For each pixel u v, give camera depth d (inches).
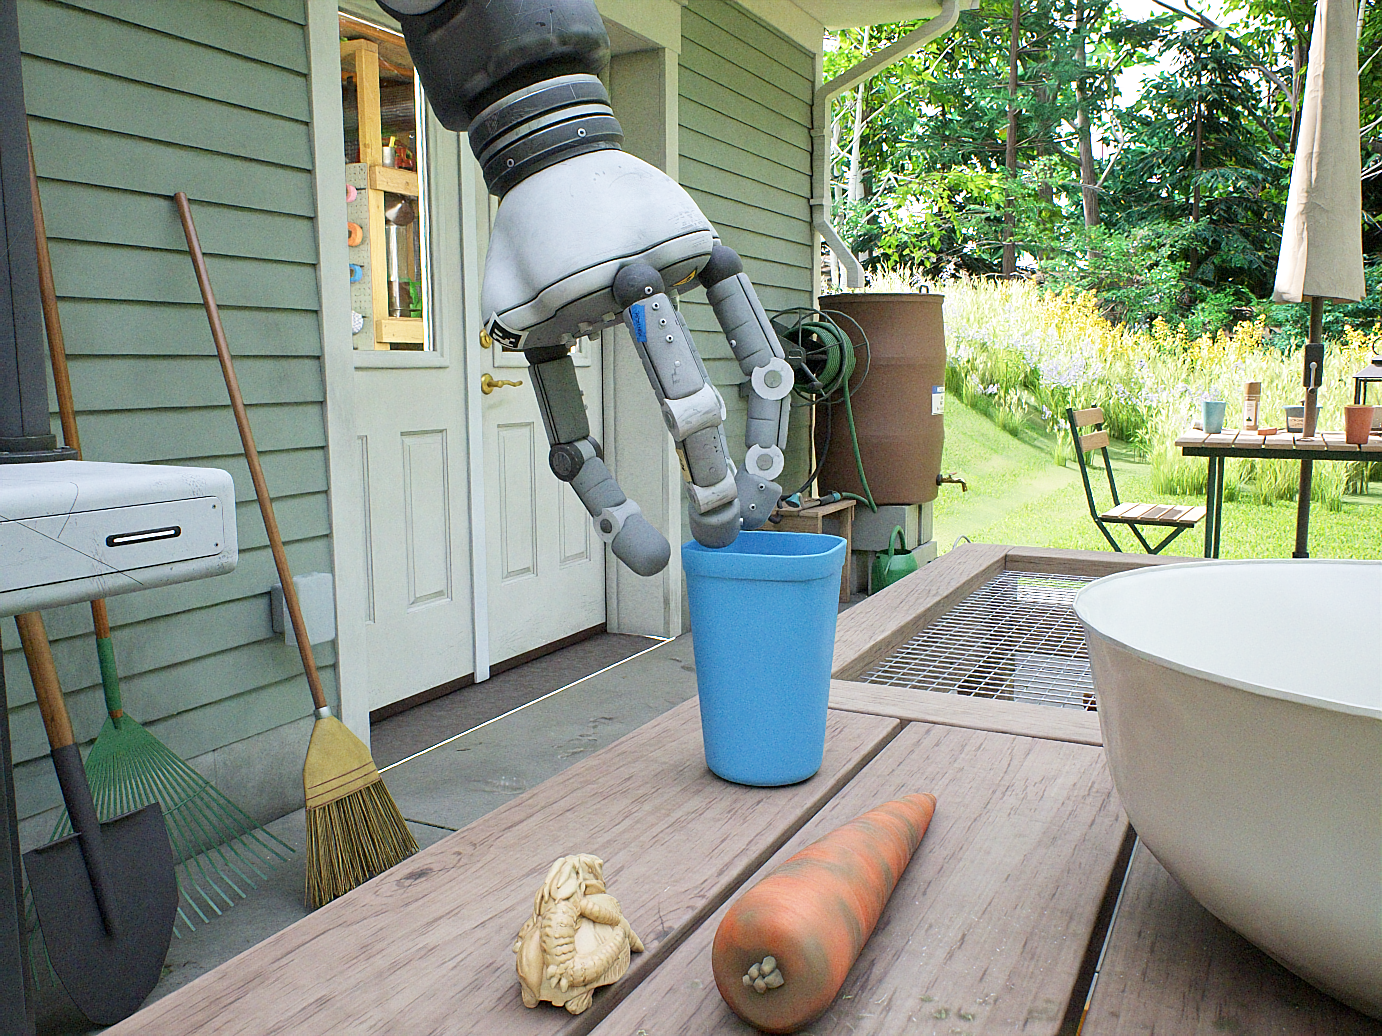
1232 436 159.50
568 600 159.72
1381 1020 11.95
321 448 103.88
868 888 13.08
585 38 17.61
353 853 87.15
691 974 13.12
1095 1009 12.37
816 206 204.18
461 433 136.76
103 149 83.16
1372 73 800.26
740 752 18.65
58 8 79.66
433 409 132.00
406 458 128.79
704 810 17.94
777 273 193.66
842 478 193.15
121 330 85.17
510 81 17.56
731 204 176.57
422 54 17.97
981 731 21.72
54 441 36.87
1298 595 16.83
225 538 33.36
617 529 19.93
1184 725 11.43
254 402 96.37
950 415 436.21
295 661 102.24
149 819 72.28
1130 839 17.81
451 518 136.00
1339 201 149.55
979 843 16.66
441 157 130.04
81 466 34.29
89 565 29.62
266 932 80.61
